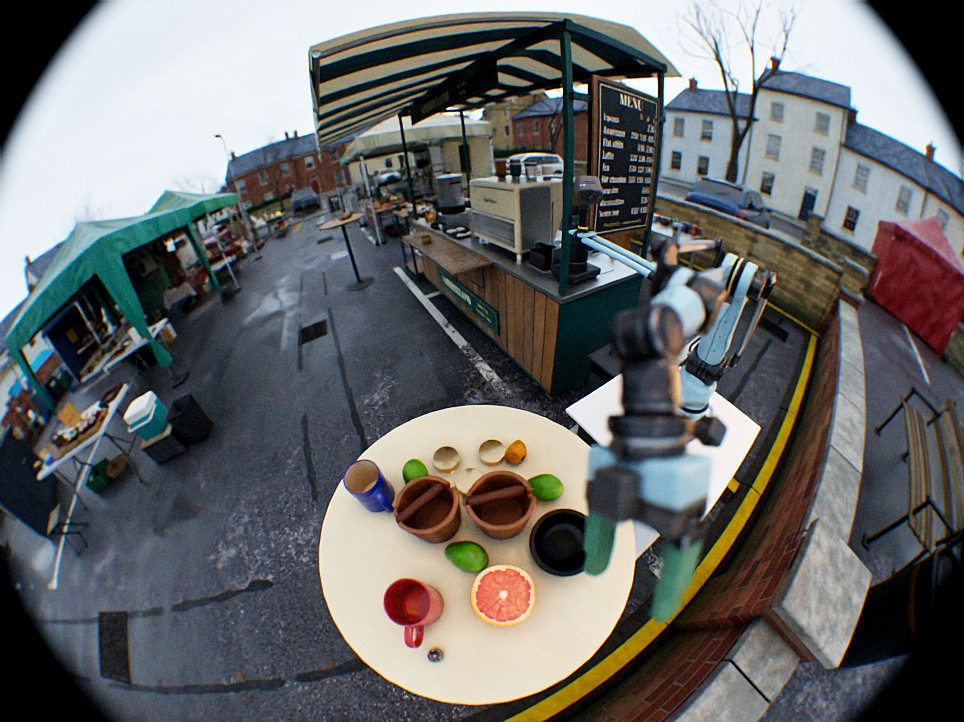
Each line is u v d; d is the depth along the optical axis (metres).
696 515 0.155
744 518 1.111
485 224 1.932
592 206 1.124
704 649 0.514
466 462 0.636
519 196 1.520
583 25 0.659
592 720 0.505
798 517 0.673
